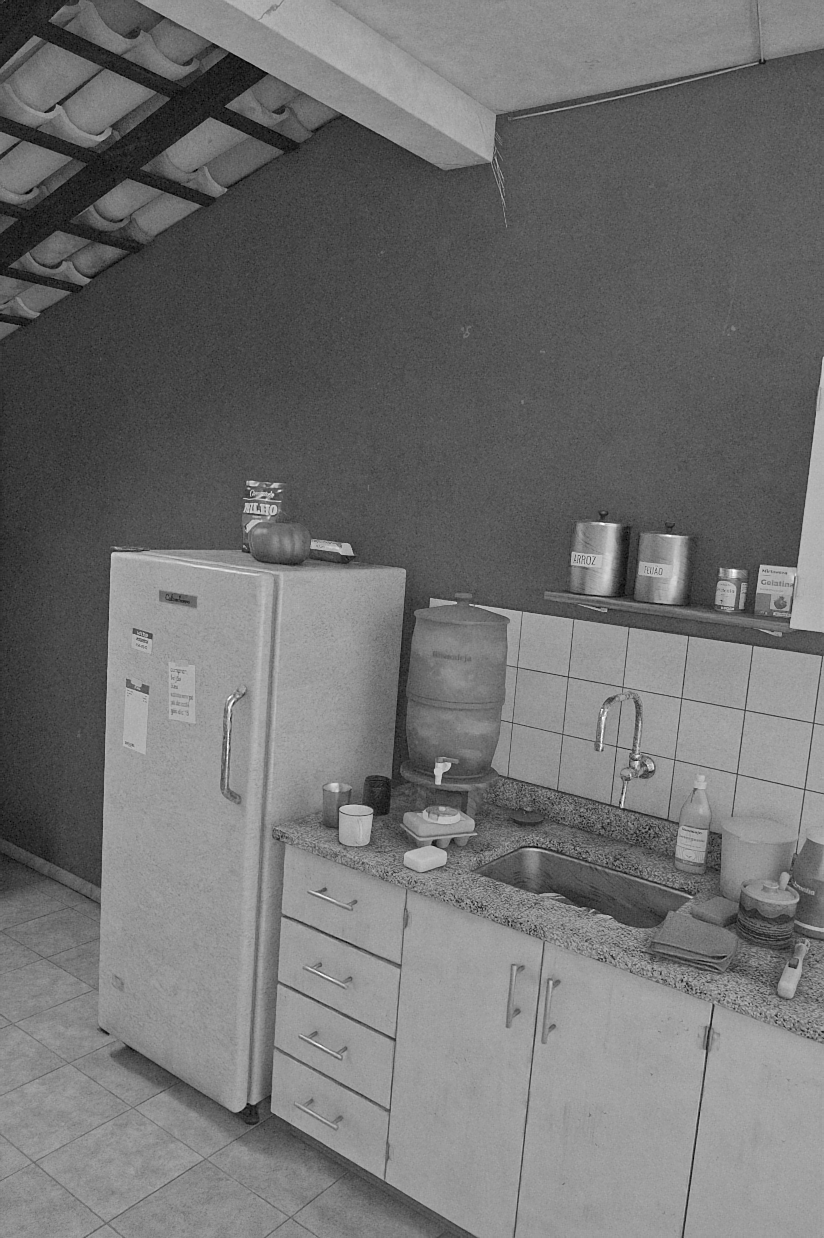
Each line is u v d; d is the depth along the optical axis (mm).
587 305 2381
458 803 2606
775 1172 1663
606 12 1939
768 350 2125
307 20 1934
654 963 1751
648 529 2322
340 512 2913
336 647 2499
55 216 2927
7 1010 2996
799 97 2050
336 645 2498
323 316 2905
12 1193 2229
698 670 2261
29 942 3444
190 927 2491
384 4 1974
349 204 2817
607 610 2401
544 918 1912
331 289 2879
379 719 2692
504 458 2554
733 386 2177
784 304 2098
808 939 1898
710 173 2176
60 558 3819
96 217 3165
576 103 2363
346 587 2498
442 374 2656
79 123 2682
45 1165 2331
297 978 2353
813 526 1801
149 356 3410
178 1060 2559
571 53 2129
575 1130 1903
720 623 2030
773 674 2157
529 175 2455
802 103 2047
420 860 2096
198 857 2453
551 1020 1921
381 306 2770
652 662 2329
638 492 2332
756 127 2108
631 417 2330
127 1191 2266
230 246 3128
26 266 3430
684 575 2143
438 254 2639
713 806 2260
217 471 3232
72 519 3753
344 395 2875
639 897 2241
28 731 4042
